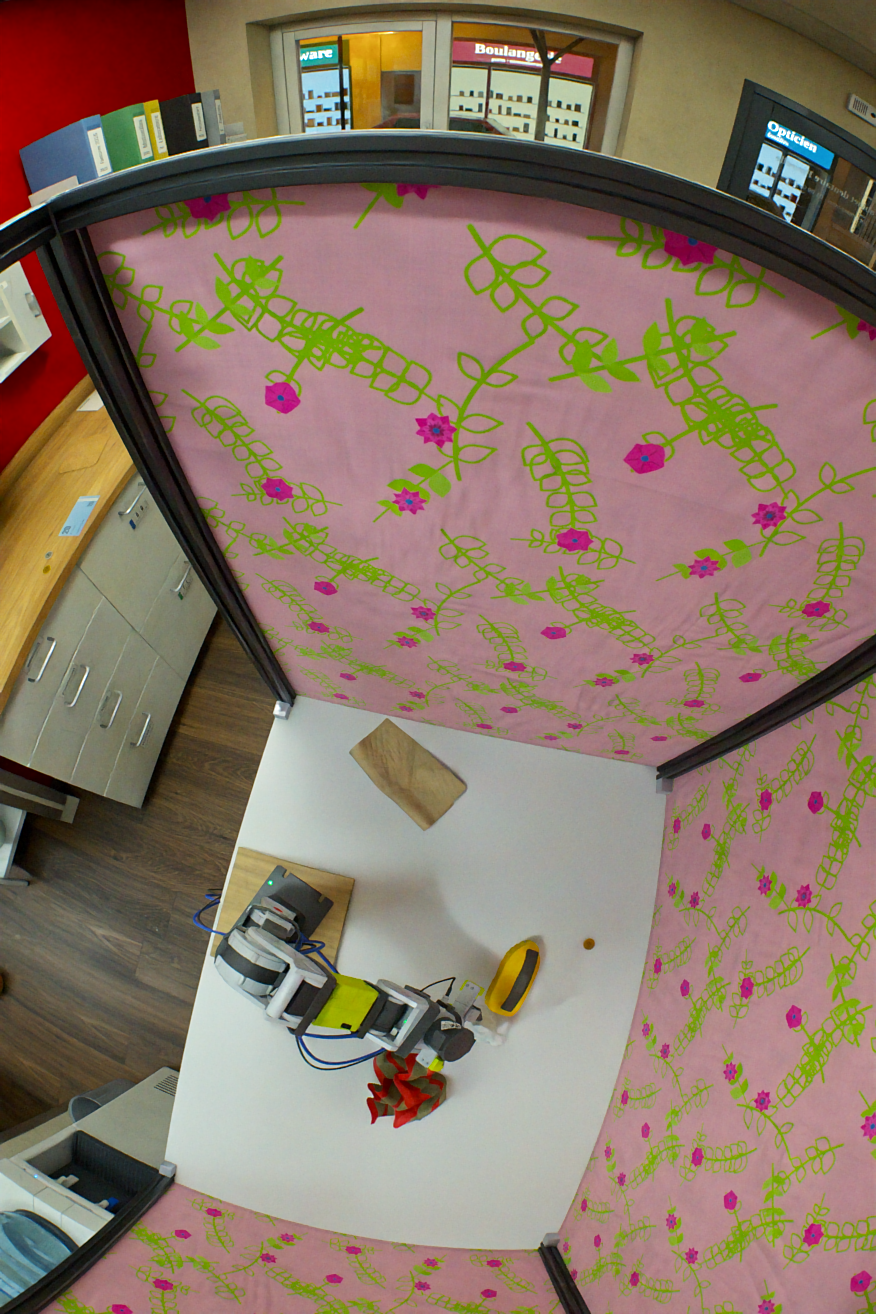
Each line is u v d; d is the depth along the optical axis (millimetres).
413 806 915
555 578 488
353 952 806
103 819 1567
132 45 484
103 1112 748
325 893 840
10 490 1100
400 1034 535
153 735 1531
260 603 682
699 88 632
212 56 737
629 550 422
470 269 231
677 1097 484
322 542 521
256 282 257
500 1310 272
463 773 960
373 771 948
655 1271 225
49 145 524
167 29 515
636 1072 627
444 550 490
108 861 1500
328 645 762
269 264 243
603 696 711
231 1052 702
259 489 459
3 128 406
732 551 381
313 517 485
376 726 1001
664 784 919
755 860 575
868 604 370
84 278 231
